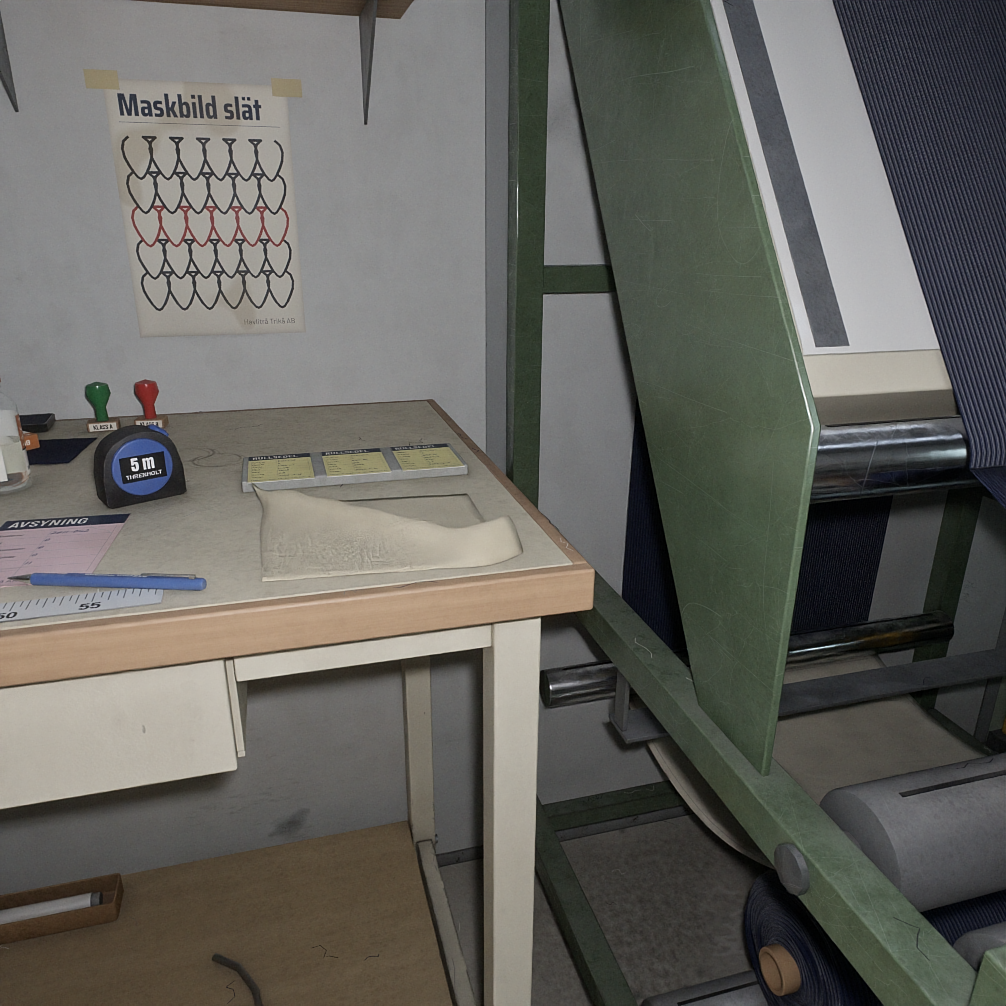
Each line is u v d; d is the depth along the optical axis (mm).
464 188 1081
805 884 542
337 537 648
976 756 1229
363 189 1047
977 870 544
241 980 1060
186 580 554
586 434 1255
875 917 495
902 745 1260
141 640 522
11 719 552
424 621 575
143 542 643
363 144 1029
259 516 700
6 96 911
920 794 564
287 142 1001
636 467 1213
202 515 701
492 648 648
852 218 654
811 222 639
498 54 1035
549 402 1220
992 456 618
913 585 1559
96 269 993
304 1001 1032
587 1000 1219
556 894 1136
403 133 1037
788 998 911
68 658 513
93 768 580
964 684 1697
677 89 647
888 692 1032
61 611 527
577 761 1475
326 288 1075
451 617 580
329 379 1117
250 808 1316
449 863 1470
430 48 1013
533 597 593
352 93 1006
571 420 1240
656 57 675
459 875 1449
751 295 574
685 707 706
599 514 1310
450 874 1451
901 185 669
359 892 1199
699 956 1292
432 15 1001
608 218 797
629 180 745
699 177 627
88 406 1044
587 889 1420
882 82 697
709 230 620
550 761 1457
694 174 633
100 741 575
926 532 1521
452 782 1412
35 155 937
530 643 648
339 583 573
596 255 1162
